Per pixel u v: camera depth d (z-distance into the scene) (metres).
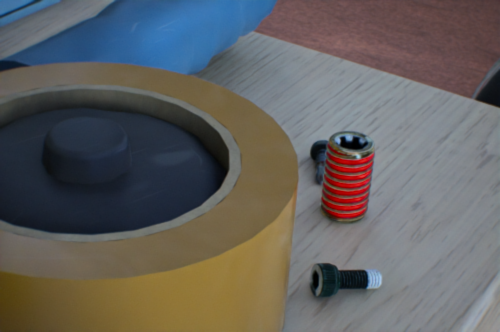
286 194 0.296
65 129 0.305
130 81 0.345
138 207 0.290
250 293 0.288
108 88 0.340
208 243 0.275
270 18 2.850
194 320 0.276
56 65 0.351
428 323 0.340
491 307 0.357
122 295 0.263
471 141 0.439
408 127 0.445
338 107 0.455
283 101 0.456
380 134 0.438
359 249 0.371
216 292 0.277
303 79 0.474
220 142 0.321
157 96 0.338
